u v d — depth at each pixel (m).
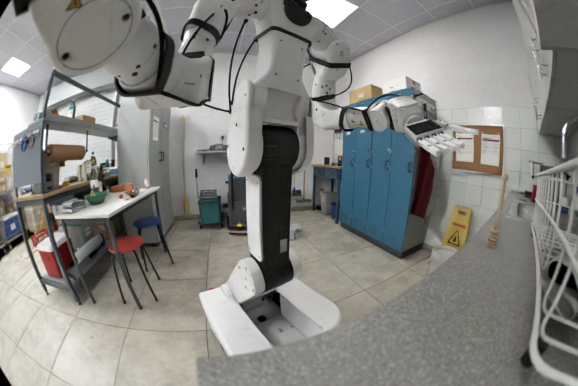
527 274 0.088
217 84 2.526
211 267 1.519
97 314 0.488
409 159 1.594
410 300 0.116
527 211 0.403
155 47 0.111
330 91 0.684
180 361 0.528
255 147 0.415
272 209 0.517
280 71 0.418
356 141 2.302
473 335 0.062
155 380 0.338
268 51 0.399
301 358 0.074
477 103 1.159
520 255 0.126
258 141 0.418
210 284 1.273
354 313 1.064
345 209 2.619
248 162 0.420
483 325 0.065
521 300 0.064
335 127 0.669
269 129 0.464
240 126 0.419
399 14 1.345
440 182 1.720
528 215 0.396
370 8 1.370
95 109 1.454
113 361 0.275
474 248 0.179
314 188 3.553
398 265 1.637
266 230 0.518
